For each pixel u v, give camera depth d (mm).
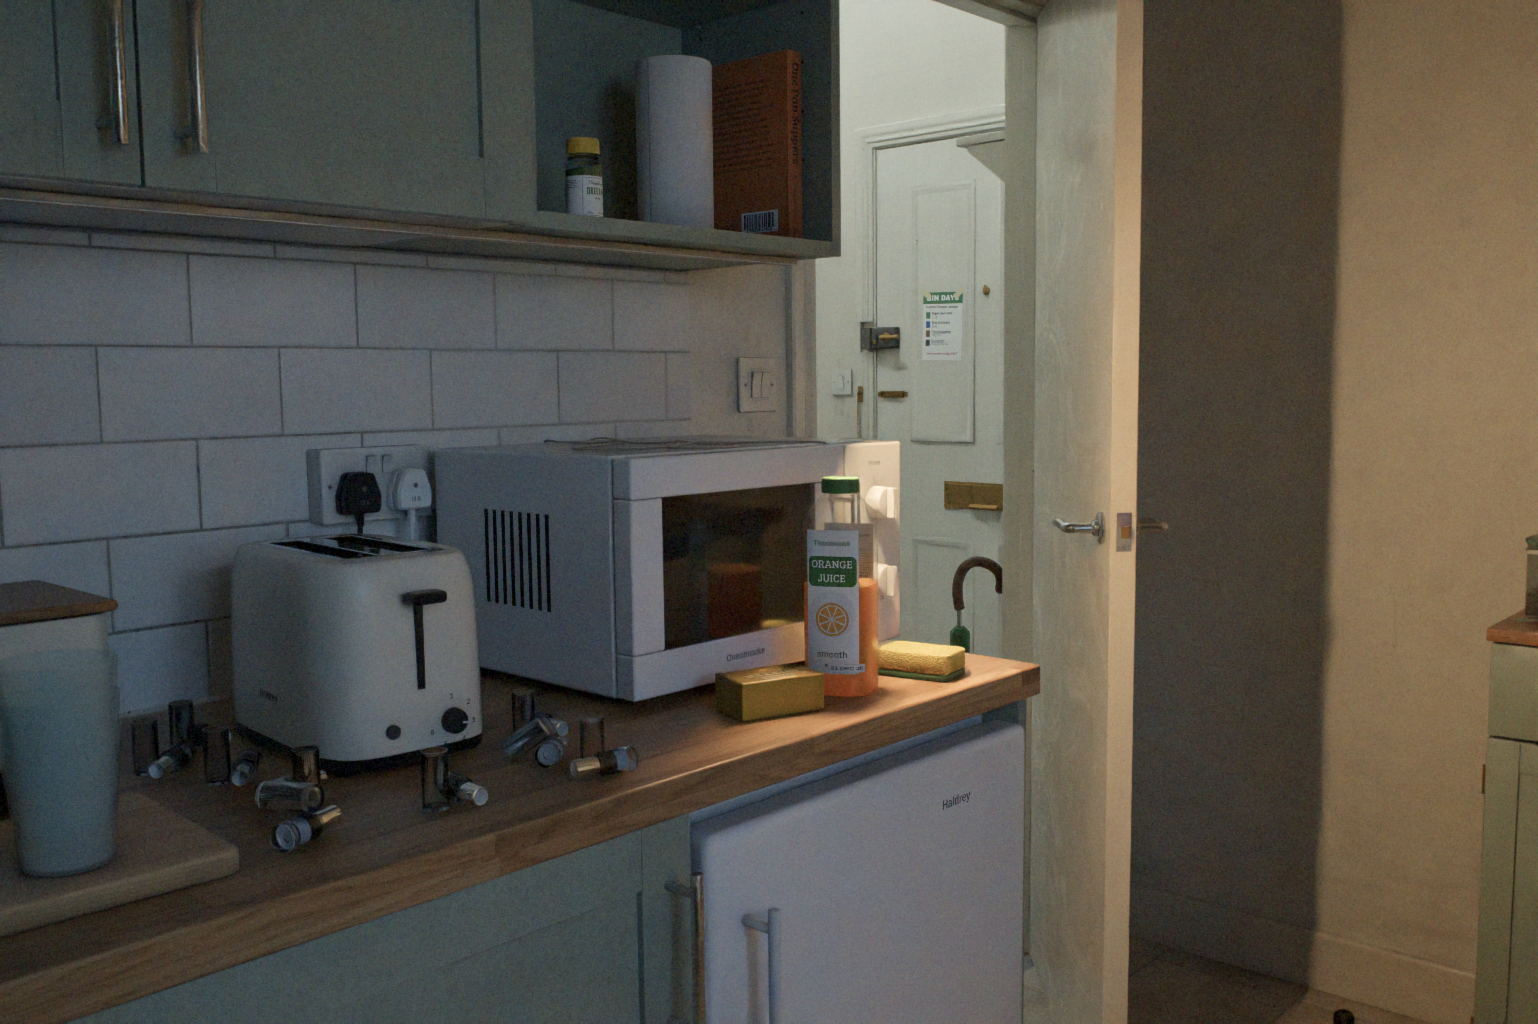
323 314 1549
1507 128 2381
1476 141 2417
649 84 1675
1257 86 2678
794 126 1761
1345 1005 2657
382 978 987
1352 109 2558
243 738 1315
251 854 987
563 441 1685
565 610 1453
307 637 1182
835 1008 1365
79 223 1321
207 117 1123
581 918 1138
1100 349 2102
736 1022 1254
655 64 1668
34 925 851
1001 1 2600
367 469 1562
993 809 1565
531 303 1768
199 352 1444
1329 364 2627
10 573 1317
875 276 4303
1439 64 2448
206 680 1471
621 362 1890
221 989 895
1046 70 2595
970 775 1524
